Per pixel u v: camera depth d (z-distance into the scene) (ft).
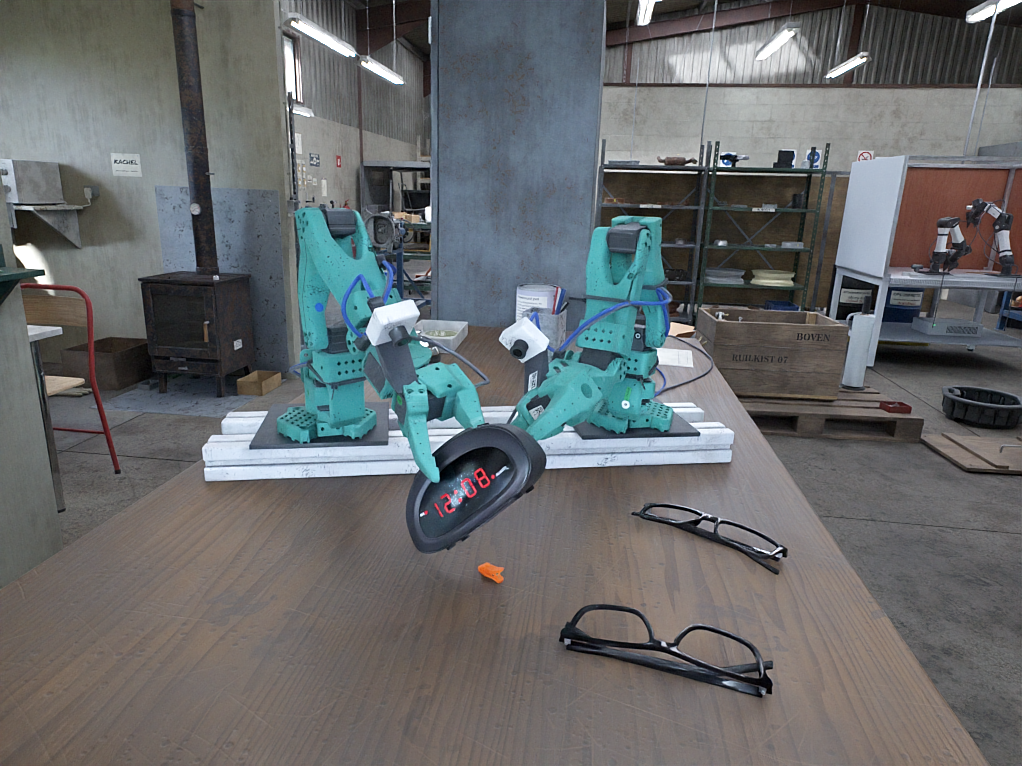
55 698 1.386
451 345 4.440
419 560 1.937
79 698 1.387
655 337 2.412
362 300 2.038
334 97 38.078
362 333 1.949
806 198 21.694
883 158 17.493
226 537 2.032
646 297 2.374
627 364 2.465
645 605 1.757
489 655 1.548
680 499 2.387
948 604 7.316
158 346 13.366
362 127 42.728
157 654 1.521
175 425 11.957
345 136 40.037
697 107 30.991
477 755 1.273
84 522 8.468
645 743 1.314
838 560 2.014
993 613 7.186
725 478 2.582
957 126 29.806
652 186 22.307
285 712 1.363
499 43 5.087
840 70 34.900
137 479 9.735
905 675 1.532
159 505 2.222
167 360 13.481
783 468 2.698
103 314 15.318
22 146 14.521
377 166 44.624
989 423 13.103
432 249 5.575
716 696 1.445
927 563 8.139
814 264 22.267
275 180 13.966
